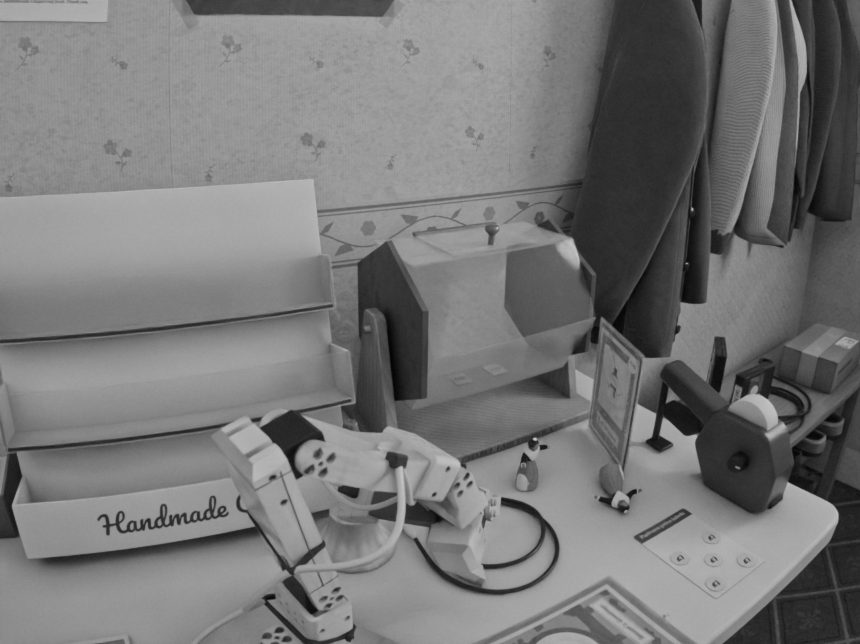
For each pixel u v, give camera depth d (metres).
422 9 0.863
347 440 0.345
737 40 1.120
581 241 0.943
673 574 0.431
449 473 0.355
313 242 0.668
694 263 0.965
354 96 0.826
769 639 0.832
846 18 1.256
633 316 0.928
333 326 0.838
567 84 0.998
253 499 0.280
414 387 0.637
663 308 0.912
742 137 1.107
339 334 0.844
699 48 0.880
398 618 0.408
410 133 0.870
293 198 0.666
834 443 1.234
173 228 0.600
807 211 1.357
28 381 0.498
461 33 0.895
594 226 0.932
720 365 1.066
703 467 0.564
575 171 1.022
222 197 0.630
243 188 0.642
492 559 0.484
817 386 1.158
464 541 0.377
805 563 0.419
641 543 0.483
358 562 0.268
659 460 0.625
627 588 0.423
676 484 0.572
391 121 0.855
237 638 0.357
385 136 0.852
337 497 0.394
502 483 0.610
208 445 0.568
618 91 0.928
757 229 1.125
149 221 0.589
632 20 0.924
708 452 0.560
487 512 0.414
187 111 0.725
